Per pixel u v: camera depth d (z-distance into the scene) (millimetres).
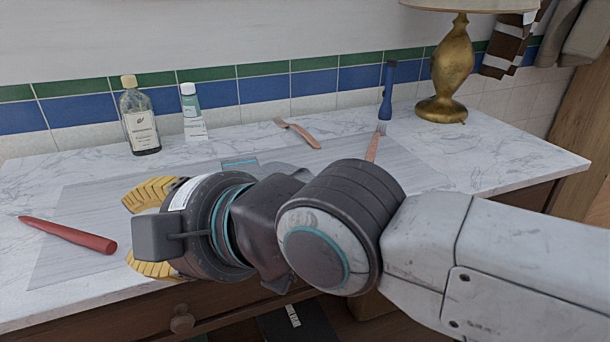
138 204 333
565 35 1097
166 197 276
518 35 1003
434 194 185
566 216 1418
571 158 747
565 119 1350
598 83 1226
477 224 158
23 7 648
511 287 139
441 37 1019
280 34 843
